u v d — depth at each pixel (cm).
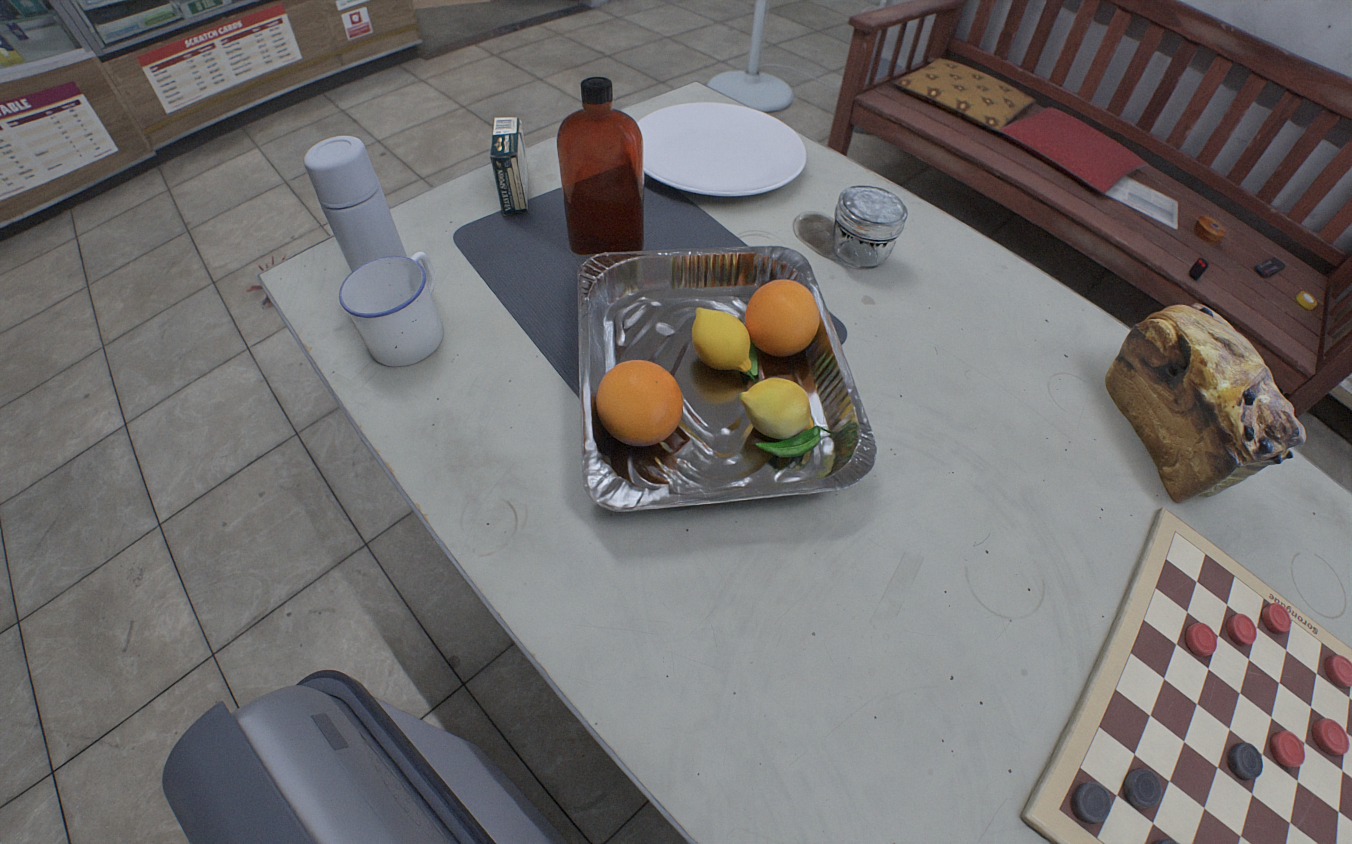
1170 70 158.7
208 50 197.0
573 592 48.4
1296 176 150.9
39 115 167.0
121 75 179.0
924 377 64.6
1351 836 36.7
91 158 186.9
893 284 73.5
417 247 72.5
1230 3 139.6
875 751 42.3
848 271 74.3
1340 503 57.7
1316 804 38.0
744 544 51.9
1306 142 140.2
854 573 50.8
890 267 75.4
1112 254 153.3
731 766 41.3
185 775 42.2
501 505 52.6
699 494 49.1
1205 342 52.0
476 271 70.3
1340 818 37.4
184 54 191.2
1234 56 141.9
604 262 65.3
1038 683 45.6
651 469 55.3
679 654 46.0
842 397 57.4
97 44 168.0
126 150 195.3
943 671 46.1
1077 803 38.4
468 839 49.8
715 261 68.0
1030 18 186.4
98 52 169.5
